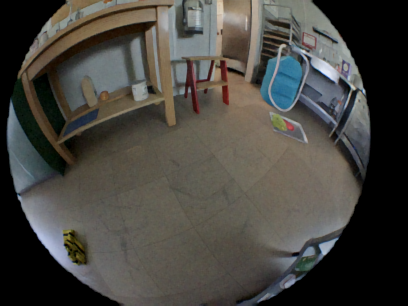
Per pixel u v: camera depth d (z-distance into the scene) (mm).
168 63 576
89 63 604
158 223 415
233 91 1400
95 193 476
